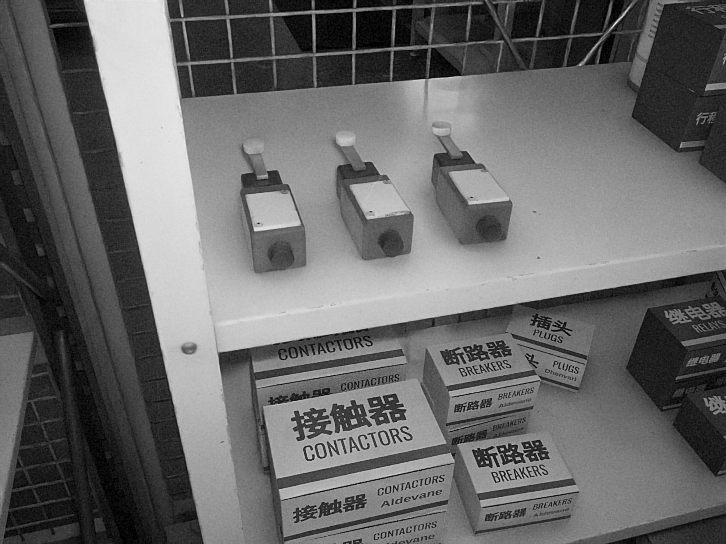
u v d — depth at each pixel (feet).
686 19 2.082
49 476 4.800
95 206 2.792
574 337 3.192
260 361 2.560
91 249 2.872
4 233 2.464
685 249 1.744
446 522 2.614
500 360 2.779
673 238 1.784
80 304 2.861
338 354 2.600
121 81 1.100
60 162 2.613
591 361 3.345
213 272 1.621
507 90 2.582
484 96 2.531
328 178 2.003
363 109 2.411
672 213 1.885
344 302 1.542
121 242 7.136
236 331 1.500
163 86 1.123
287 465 2.184
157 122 1.156
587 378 3.251
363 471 2.172
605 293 6.620
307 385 2.513
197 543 4.412
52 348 2.825
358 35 12.712
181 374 1.516
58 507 4.604
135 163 1.190
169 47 1.088
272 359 2.570
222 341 1.507
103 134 9.174
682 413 2.955
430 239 1.755
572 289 1.712
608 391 3.186
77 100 10.059
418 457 2.220
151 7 1.046
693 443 2.916
